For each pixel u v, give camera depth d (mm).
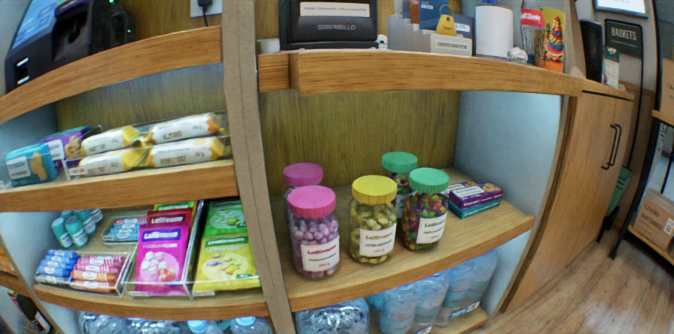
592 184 659
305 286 458
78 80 218
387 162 587
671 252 404
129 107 575
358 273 489
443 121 860
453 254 501
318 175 539
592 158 591
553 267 763
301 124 733
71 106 501
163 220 523
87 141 293
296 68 258
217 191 324
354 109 761
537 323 703
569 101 485
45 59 219
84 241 465
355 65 260
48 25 206
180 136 339
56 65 233
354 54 256
